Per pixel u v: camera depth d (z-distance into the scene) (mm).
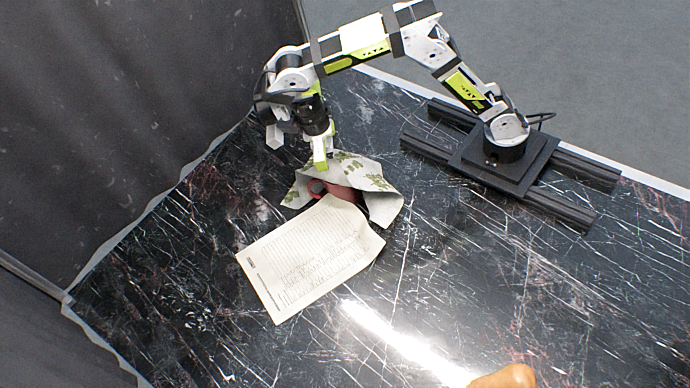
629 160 2029
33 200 1080
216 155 1383
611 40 2393
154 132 1250
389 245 1148
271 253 1186
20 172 1033
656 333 959
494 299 1042
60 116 1029
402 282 1095
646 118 2125
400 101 1382
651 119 2118
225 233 1239
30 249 1109
